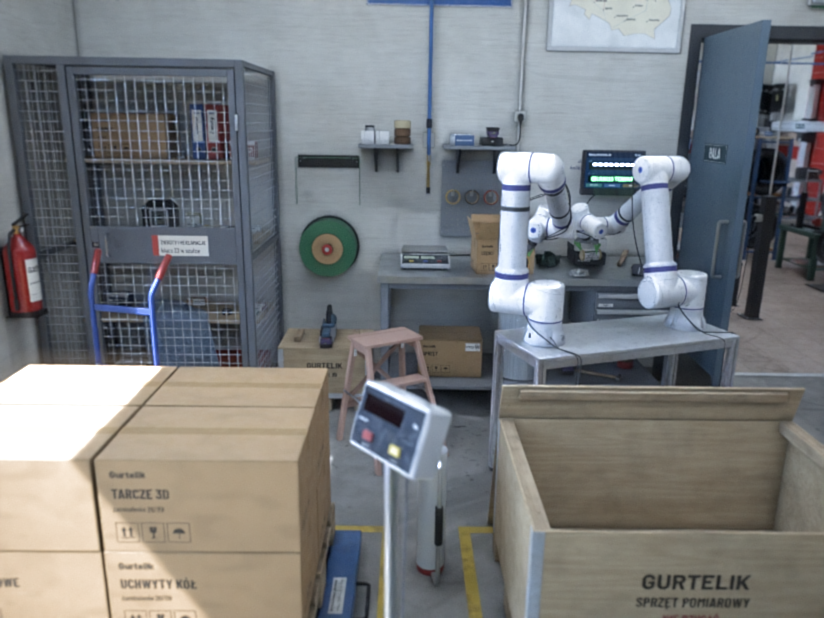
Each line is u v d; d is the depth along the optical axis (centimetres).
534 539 202.1
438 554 263.8
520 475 233.5
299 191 454.1
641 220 461.7
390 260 439.8
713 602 208.6
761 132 929.3
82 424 217.6
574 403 274.9
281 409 231.3
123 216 457.2
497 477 280.7
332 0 423.8
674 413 278.0
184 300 472.8
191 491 198.7
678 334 341.6
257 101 438.9
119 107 439.0
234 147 359.4
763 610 209.6
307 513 217.0
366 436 159.8
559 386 270.4
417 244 464.3
